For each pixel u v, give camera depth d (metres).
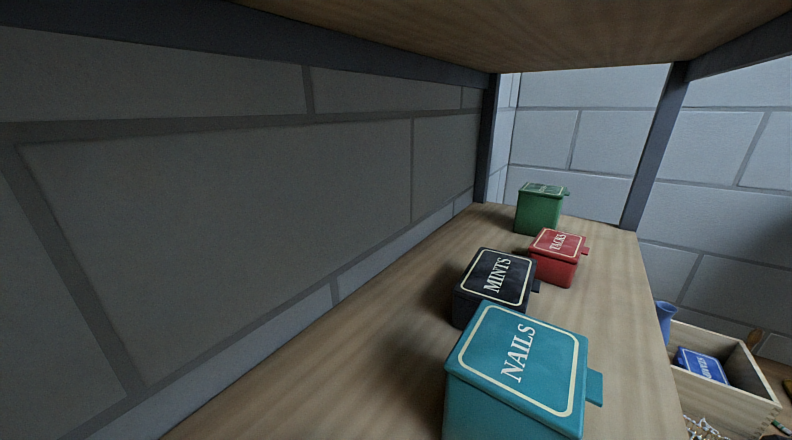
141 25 0.184
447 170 0.681
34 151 0.168
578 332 0.375
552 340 0.226
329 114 0.350
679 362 0.823
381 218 0.489
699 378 0.714
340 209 0.399
